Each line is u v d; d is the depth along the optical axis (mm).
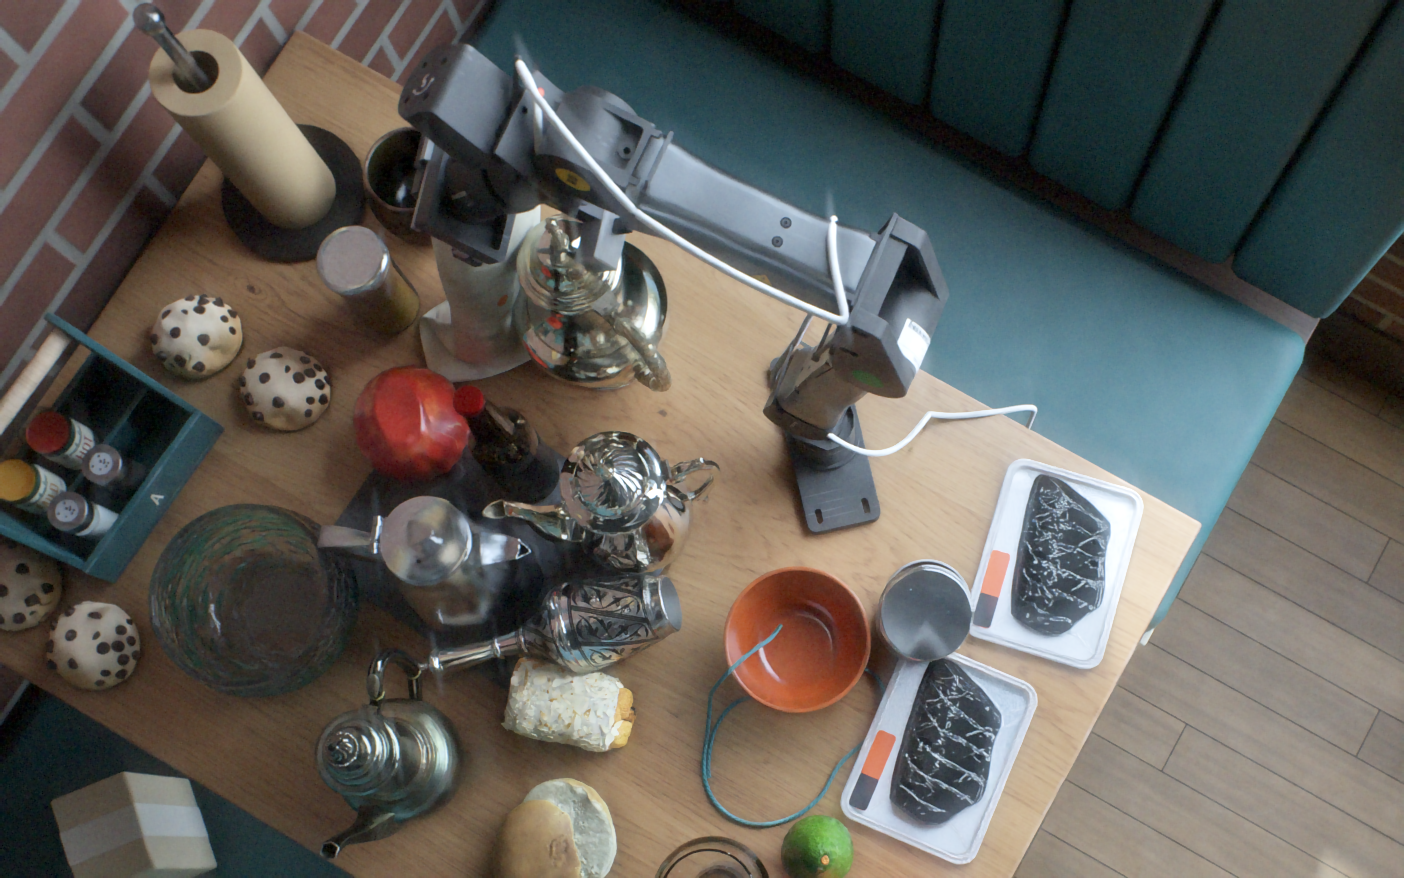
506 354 1368
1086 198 1849
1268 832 2089
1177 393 1711
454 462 1376
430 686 1371
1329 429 2191
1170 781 2102
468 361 1389
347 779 1163
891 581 1278
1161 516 1399
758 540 1394
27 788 1633
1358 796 2098
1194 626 2140
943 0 1567
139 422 1385
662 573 1389
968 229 1746
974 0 1506
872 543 1394
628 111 959
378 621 1381
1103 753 2109
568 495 1210
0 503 1359
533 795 1323
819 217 963
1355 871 2080
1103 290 1733
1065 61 1517
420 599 1247
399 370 1352
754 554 1392
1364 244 1528
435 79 950
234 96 1220
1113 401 1709
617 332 1244
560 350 1313
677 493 1293
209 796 1631
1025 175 1854
